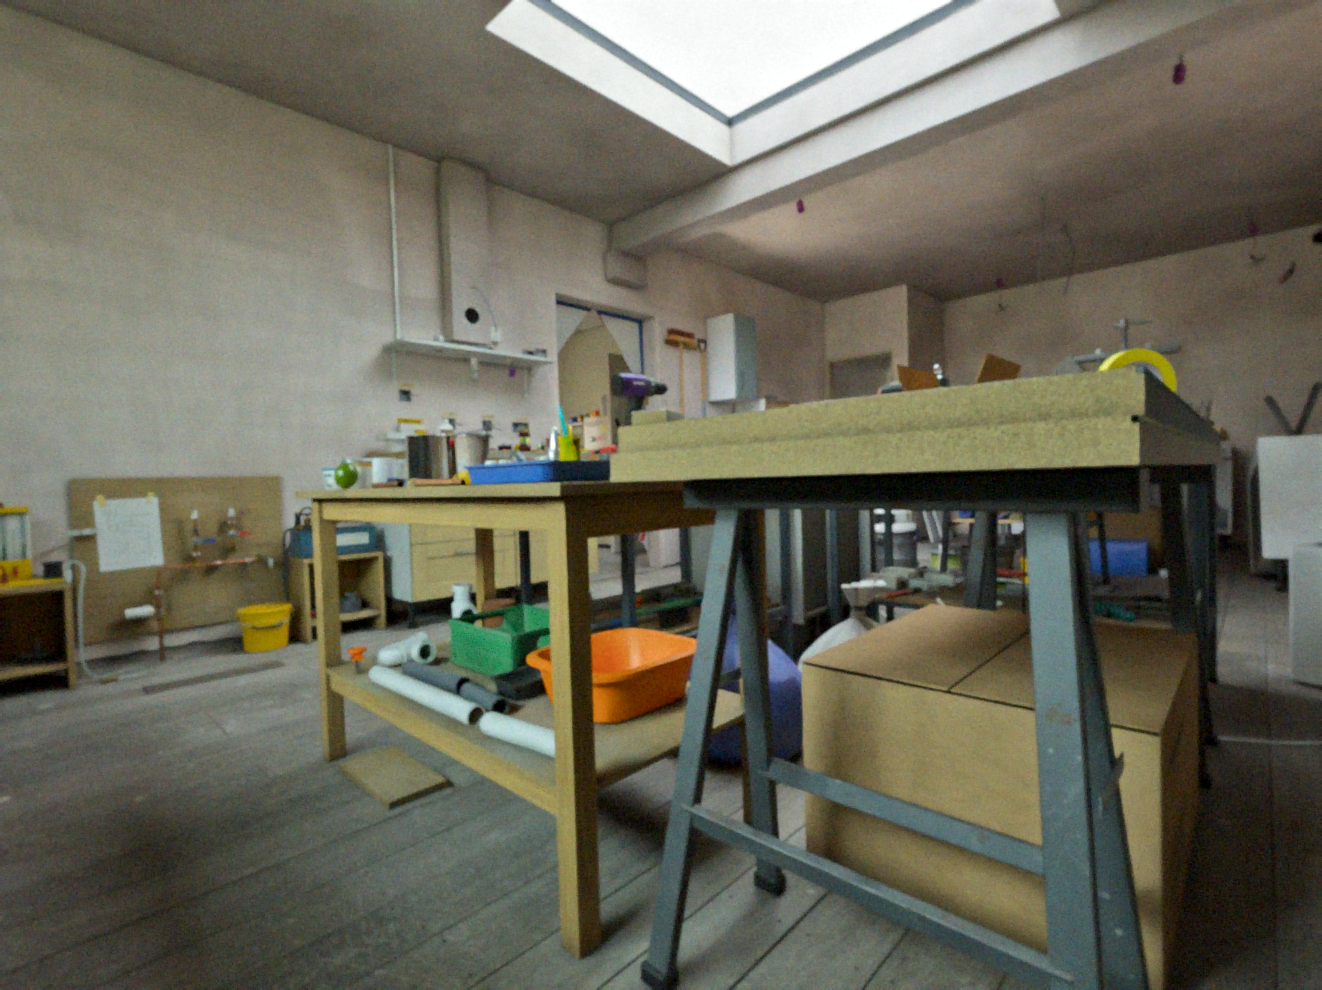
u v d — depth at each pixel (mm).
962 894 1011
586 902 959
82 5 2473
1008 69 2871
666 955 885
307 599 2958
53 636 2530
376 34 2678
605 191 4183
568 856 957
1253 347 5417
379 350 3499
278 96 3077
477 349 3637
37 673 2527
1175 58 2991
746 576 970
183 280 2863
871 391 7786
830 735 1163
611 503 1014
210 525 2918
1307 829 1234
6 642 2435
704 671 913
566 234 4445
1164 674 1056
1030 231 5104
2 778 1634
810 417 683
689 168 3908
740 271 5878
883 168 3981
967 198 4454
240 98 3025
